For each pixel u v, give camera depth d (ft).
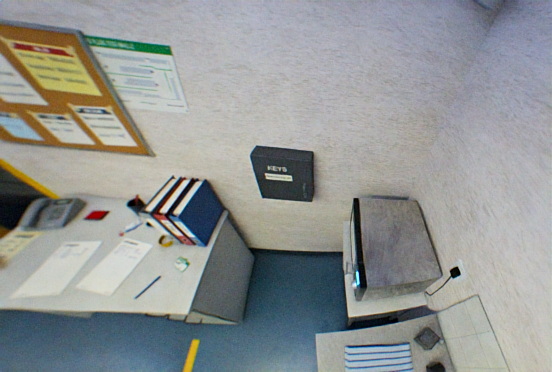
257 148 2.286
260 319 3.091
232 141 2.101
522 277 1.552
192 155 1.888
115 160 1.207
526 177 1.677
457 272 2.323
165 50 0.944
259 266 4.034
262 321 3.084
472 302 2.061
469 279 2.230
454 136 2.879
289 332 3.237
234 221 3.187
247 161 2.434
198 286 1.681
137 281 1.135
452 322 2.339
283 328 3.234
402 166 3.664
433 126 3.206
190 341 1.877
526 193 1.661
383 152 3.291
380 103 2.628
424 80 2.559
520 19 1.674
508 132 1.916
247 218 3.273
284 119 2.260
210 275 2.073
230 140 2.075
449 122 3.041
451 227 2.736
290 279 4.267
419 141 3.353
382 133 3.010
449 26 2.051
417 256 2.734
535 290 1.394
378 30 1.881
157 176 1.740
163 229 1.521
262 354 2.547
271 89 1.900
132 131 1.158
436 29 2.049
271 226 3.707
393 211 3.240
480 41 2.292
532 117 1.633
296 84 2.002
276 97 2.002
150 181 1.713
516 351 1.369
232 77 1.554
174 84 1.200
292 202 3.417
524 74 1.702
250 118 2.020
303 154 2.645
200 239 1.982
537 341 1.219
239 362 2.171
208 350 1.979
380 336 2.176
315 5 1.429
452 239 2.680
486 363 1.615
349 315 2.381
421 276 2.495
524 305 1.454
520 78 1.754
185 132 1.630
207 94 1.511
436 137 3.397
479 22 2.075
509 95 1.905
